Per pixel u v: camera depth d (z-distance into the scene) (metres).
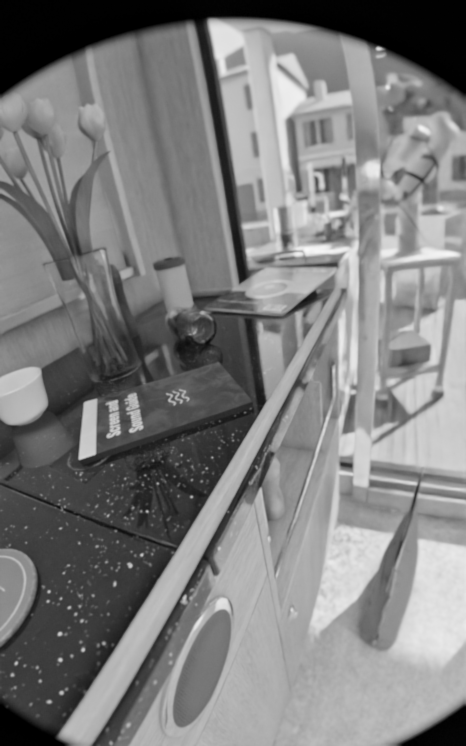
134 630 0.176
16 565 0.239
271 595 0.453
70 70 0.564
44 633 0.195
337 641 0.868
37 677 0.170
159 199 0.912
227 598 0.299
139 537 0.258
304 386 0.444
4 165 0.360
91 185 0.409
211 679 0.274
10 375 0.464
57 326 0.666
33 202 0.381
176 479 0.305
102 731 0.143
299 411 0.785
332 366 0.838
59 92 0.560
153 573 0.226
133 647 0.168
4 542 0.267
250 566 0.361
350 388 1.776
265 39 1.553
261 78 1.679
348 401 1.735
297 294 0.717
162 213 0.931
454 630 0.818
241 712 0.386
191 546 0.220
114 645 0.185
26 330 0.605
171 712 0.218
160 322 0.764
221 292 0.880
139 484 0.307
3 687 0.162
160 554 0.239
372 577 1.009
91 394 0.493
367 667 0.794
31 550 0.257
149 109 0.824
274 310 0.671
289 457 0.829
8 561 0.243
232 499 0.273
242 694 0.381
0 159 0.354
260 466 0.308
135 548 0.246
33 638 0.192
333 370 0.846
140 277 0.878
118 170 0.698
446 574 0.962
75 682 0.167
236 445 0.333
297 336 0.553
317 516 0.747
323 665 0.821
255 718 0.454
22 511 0.298
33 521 0.285
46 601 0.216
